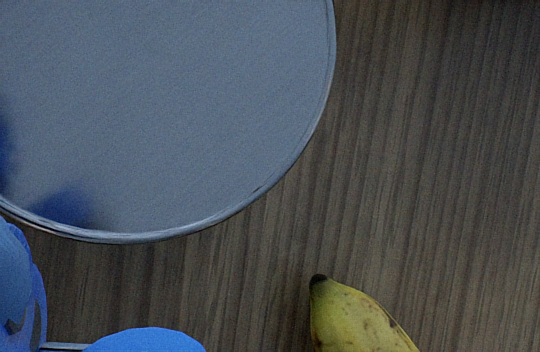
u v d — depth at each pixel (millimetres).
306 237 316
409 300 331
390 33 314
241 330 314
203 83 202
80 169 197
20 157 193
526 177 339
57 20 191
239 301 312
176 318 306
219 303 310
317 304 298
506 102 332
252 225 309
